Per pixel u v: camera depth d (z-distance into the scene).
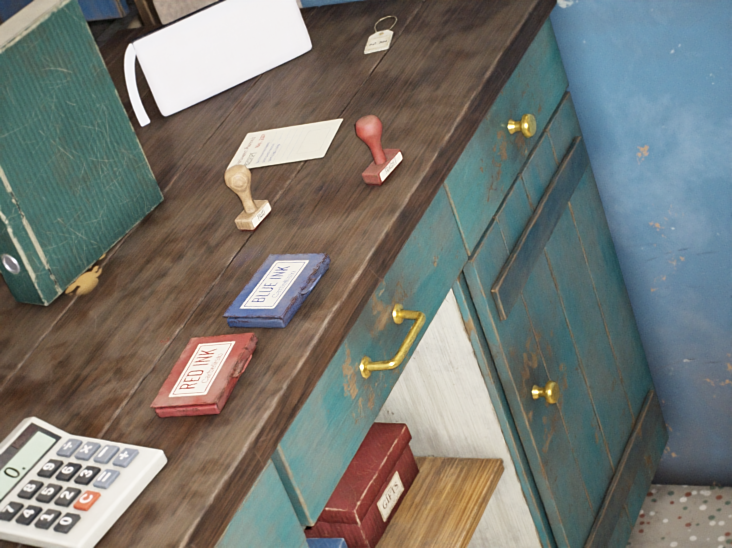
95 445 1.600
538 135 2.186
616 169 2.343
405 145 1.945
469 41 2.117
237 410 1.614
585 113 2.308
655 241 2.390
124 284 1.884
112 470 1.559
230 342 1.684
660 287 2.435
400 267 1.856
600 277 2.358
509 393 2.117
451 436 2.184
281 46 2.222
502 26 2.123
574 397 2.270
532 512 2.210
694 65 2.200
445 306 2.054
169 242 1.931
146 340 1.771
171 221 1.972
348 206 1.870
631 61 2.232
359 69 2.150
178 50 2.179
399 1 2.287
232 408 1.619
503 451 2.164
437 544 2.076
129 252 1.942
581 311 2.296
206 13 2.175
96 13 2.545
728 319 2.423
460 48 2.109
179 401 1.627
